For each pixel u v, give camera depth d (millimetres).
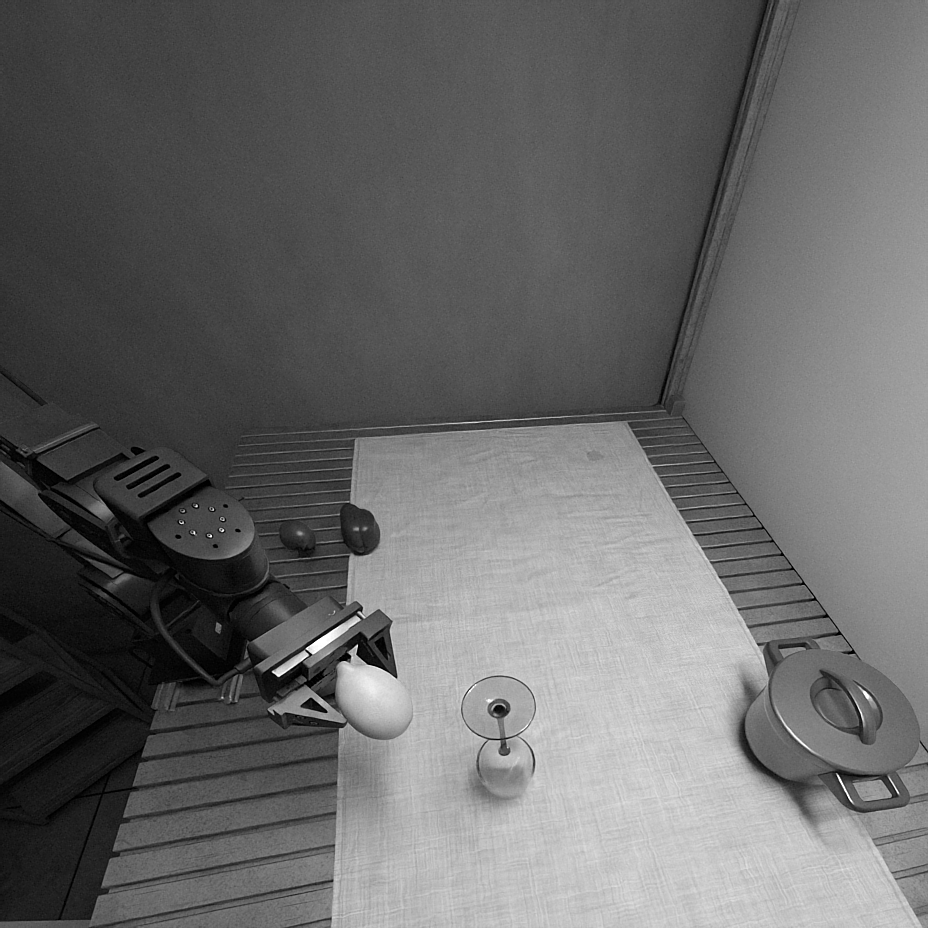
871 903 498
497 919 474
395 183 751
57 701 1224
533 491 899
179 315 845
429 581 747
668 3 649
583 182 794
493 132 723
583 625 707
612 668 663
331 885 498
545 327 981
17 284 769
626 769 575
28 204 696
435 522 833
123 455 277
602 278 923
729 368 891
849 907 495
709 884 502
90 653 1605
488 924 472
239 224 758
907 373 555
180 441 1041
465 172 756
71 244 741
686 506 894
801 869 515
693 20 666
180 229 750
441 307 913
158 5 576
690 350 997
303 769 559
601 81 699
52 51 589
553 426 1043
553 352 1029
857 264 596
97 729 1388
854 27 551
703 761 586
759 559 814
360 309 891
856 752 457
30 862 1231
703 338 961
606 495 901
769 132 703
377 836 517
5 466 391
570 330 996
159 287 807
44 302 795
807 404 715
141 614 491
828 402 675
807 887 505
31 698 1226
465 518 843
